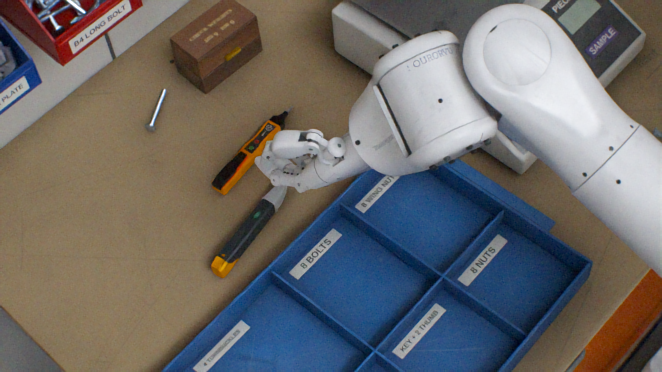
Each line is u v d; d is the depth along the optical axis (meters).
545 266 1.147
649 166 0.810
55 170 1.273
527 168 1.207
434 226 1.186
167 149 1.279
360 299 1.140
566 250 1.127
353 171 0.945
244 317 1.137
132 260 1.192
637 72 1.299
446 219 1.191
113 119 1.312
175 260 1.189
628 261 1.148
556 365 1.084
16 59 0.995
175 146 1.281
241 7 1.316
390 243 1.156
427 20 1.229
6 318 1.513
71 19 1.013
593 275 1.141
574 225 1.179
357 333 1.117
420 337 1.109
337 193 1.226
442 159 0.843
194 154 1.272
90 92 1.340
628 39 1.271
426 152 0.834
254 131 1.286
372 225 1.162
